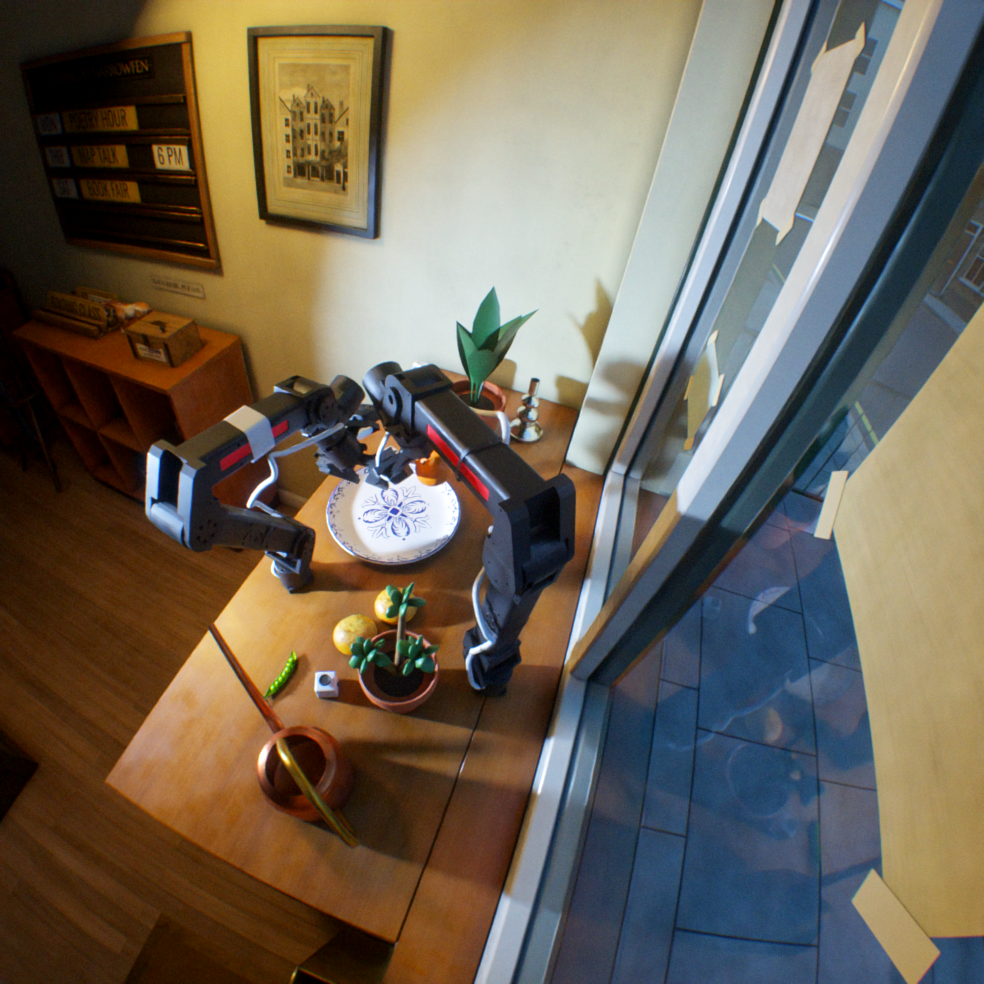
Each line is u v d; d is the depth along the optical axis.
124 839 1.075
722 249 0.699
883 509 0.189
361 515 0.945
